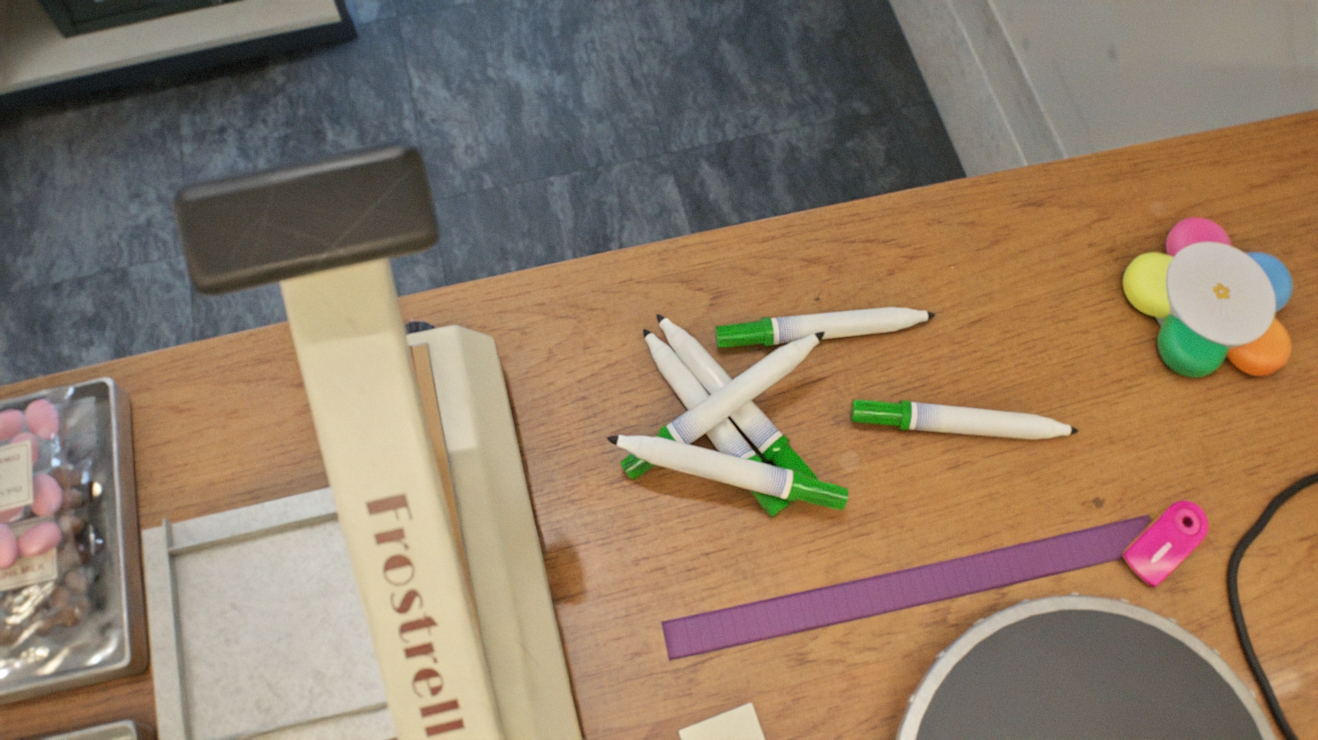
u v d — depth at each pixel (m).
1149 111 1.287
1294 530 0.627
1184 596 0.610
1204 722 0.552
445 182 1.778
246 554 0.531
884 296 0.681
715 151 1.819
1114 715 0.552
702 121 1.842
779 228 0.698
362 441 0.384
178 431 0.631
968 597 0.606
